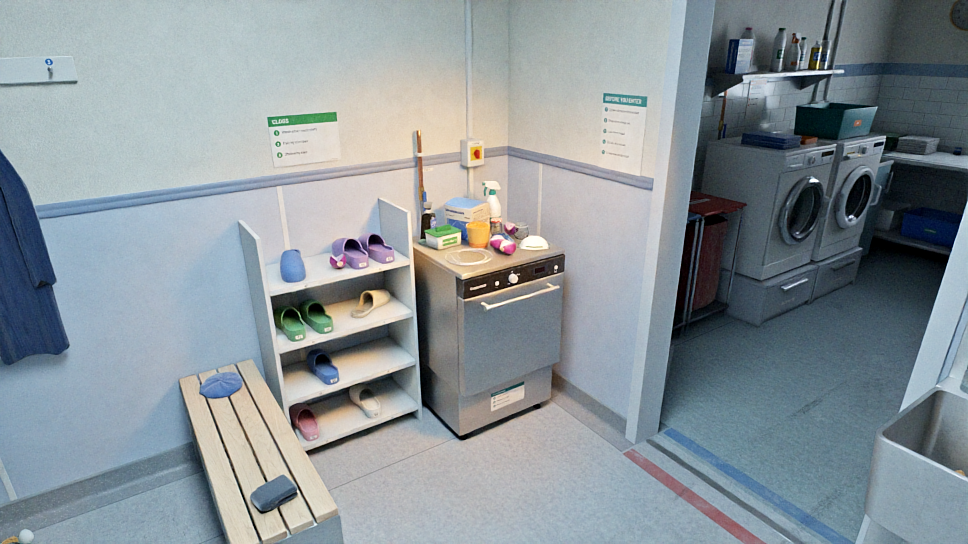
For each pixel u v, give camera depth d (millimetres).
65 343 2136
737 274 3885
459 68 2745
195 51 2125
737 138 3944
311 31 2327
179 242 2304
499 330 2544
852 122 3861
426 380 2880
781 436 2753
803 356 3448
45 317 2069
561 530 2240
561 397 3083
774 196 3536
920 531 1296
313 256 2618
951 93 4657
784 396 3063
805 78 4331
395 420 2912
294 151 2437
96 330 2237
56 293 2123
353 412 2812
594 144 2510
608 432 2801
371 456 2658
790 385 3160
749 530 2225
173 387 2474
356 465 2602
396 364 2728
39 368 2169
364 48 2467
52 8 1862
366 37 2456
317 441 2608
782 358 3430
